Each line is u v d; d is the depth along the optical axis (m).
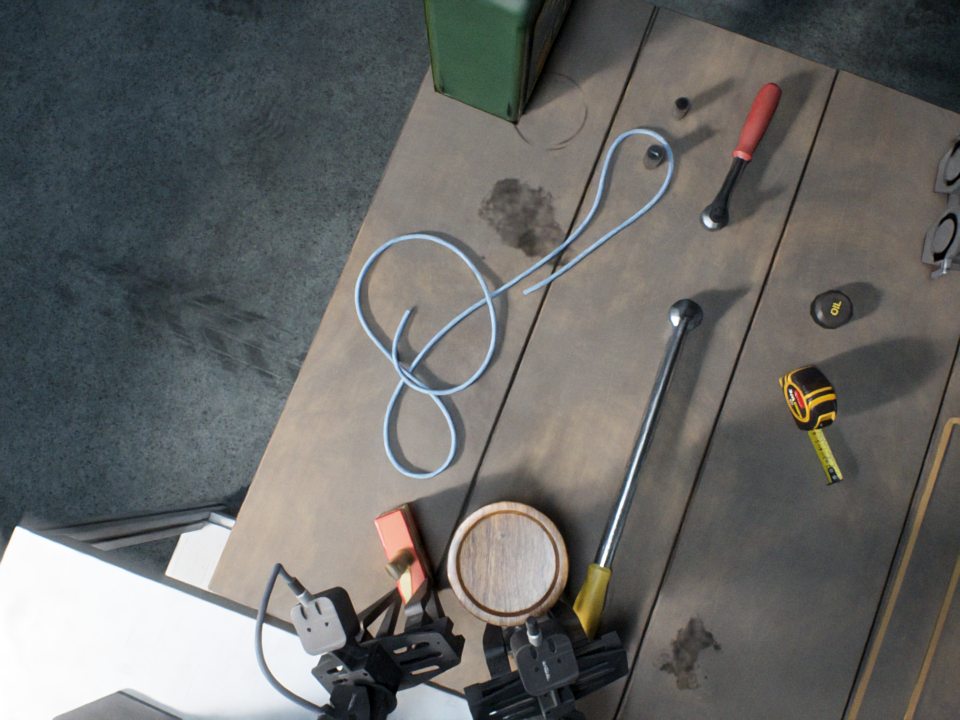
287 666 0.963
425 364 0.932
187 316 1.789
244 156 1.843
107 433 1.750
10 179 1.831
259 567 0.898
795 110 0.980
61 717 0.943
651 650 0.889
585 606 0.866
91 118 1.853
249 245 1.813
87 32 1.884
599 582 0.873
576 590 0.897
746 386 0.931
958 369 0.936
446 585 0.897
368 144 1.850
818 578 0.901
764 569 0.902
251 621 0.970
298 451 0.916
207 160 1.841
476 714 0.711
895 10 1.909
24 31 1.883
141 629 0.967
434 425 0.922
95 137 1.846
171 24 1.888
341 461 0.915
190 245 1.812
